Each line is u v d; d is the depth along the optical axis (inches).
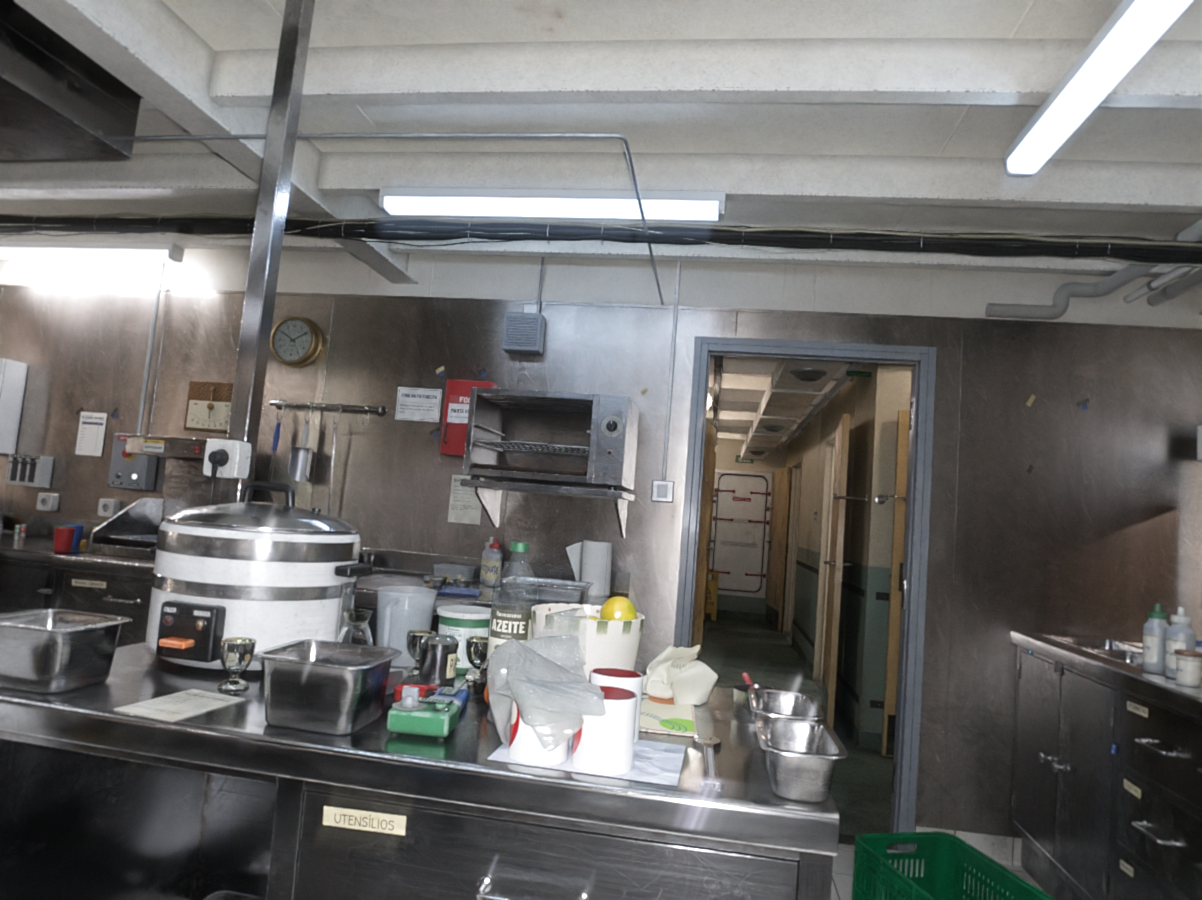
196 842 65.42
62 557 114.41
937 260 116.38
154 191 111.52
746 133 92.73
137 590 113.01
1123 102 69.90
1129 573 115.77
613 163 100.30
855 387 206.51
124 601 111.44
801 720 42.46
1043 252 91.82
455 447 130.43
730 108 87.37
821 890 36.05
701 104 87.03
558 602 107.97
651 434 128.81
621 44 76.18
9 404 144.64
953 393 122.36
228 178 108.59
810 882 36.15
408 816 39.30
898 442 171.66
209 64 82.41
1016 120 84.44
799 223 118.99
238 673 49.03
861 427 194.04
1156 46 68.53
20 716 42.08
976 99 71.82
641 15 72.13
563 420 129.54
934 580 119.80
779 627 352.61
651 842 37.45
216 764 40.09
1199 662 76.92
